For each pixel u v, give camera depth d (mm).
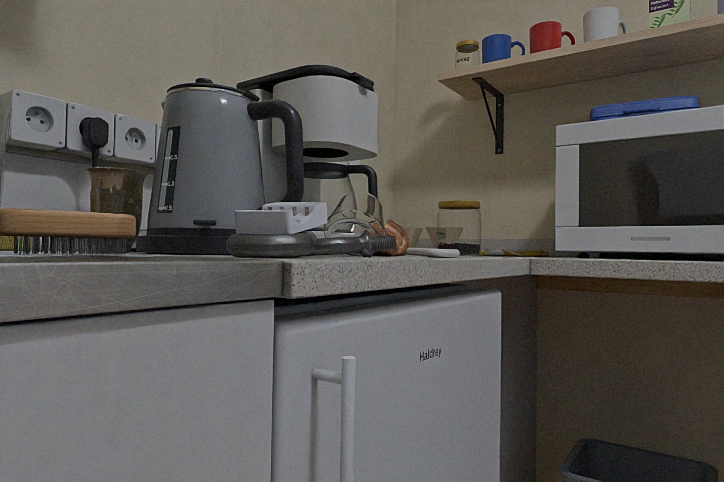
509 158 1474
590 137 971
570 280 1344
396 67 1709
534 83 1382
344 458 426
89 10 870
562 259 905
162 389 329
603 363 1314
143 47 952
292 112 648
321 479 462
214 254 611
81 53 859
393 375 567
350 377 427
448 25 1601
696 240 868
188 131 622
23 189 780
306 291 421
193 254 606
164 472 331
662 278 815
